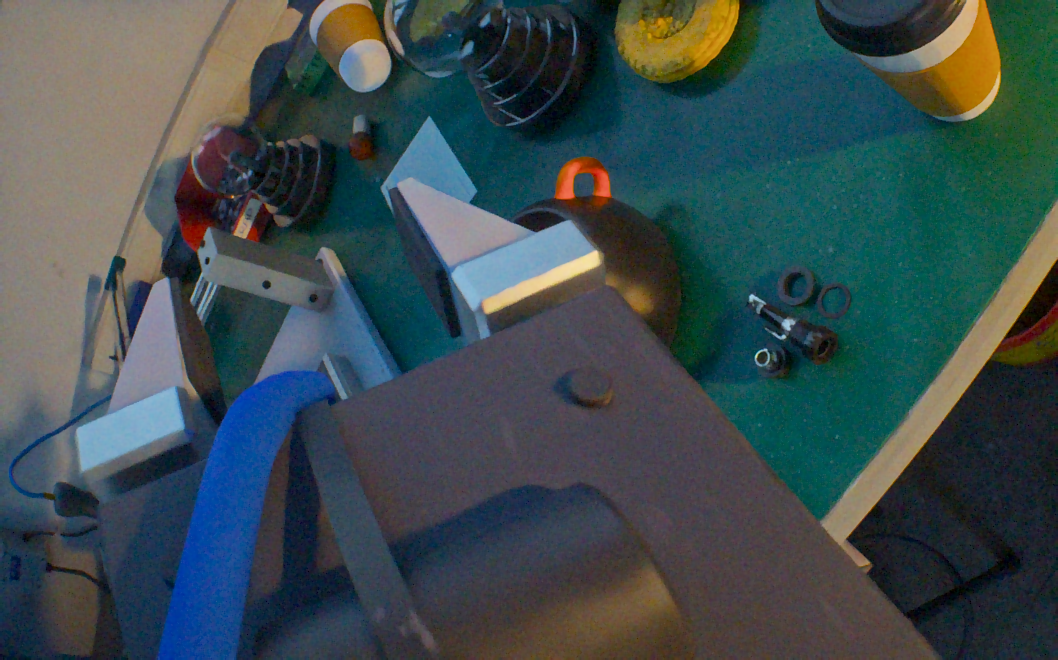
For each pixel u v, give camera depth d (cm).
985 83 32.4
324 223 67.0
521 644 7.1
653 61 45.6
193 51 76.8
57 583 93.4
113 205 78.3
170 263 87.3
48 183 70.8
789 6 43.5
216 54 76.0
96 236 78.3
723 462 10.0
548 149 51.7
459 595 7.3
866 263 36.7
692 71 45.1
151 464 9.6
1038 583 89.0
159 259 82.9
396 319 56.5
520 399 10.6
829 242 38.2
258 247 57.0
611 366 11.1
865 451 34.1
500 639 7.0
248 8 76.0
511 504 9.4
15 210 68.8
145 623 7.4
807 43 42.1
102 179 75.9
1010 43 35.1
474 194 54.8
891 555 102.5
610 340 11.5
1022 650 86.8
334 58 64.2
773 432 37.0
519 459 9.9
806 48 42.1
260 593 8.1
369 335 55.9
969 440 101.3
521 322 11.8
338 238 64.7
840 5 28.7
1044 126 33.1
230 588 6.8
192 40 76.1
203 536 7.1
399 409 10.4
